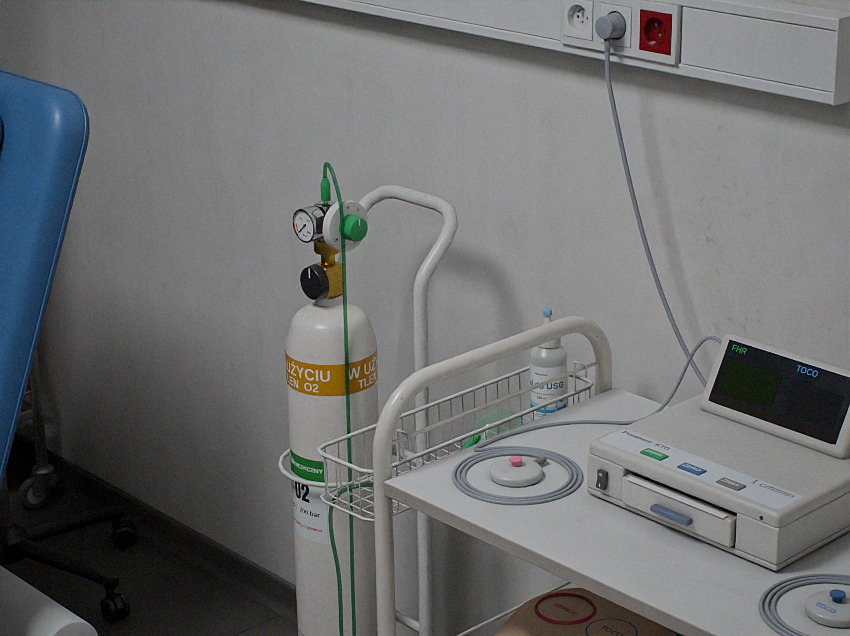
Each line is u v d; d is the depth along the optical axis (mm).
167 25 3418
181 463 3774
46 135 2686
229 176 3391
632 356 2733
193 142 3451
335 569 2837
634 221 2662
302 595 2886
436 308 3043
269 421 3495
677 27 2442
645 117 2596
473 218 2920
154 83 3499
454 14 2763
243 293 3453
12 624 2985
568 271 2789
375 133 3048
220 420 3623
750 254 2516
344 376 2727
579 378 2715
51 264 2721
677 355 2665
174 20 3398
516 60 2759
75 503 4086
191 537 3813
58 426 4131
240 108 3313
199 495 3753
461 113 2879
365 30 3001
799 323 2483
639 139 2615
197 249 3532
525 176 2807
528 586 3046
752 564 2155
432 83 2912
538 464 2399
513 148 2812
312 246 3255
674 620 2045
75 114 2700
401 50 2948
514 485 2359
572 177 2733
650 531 2239
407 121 2980
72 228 3865
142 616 3604
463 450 2472
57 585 3729
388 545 2425
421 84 2932
